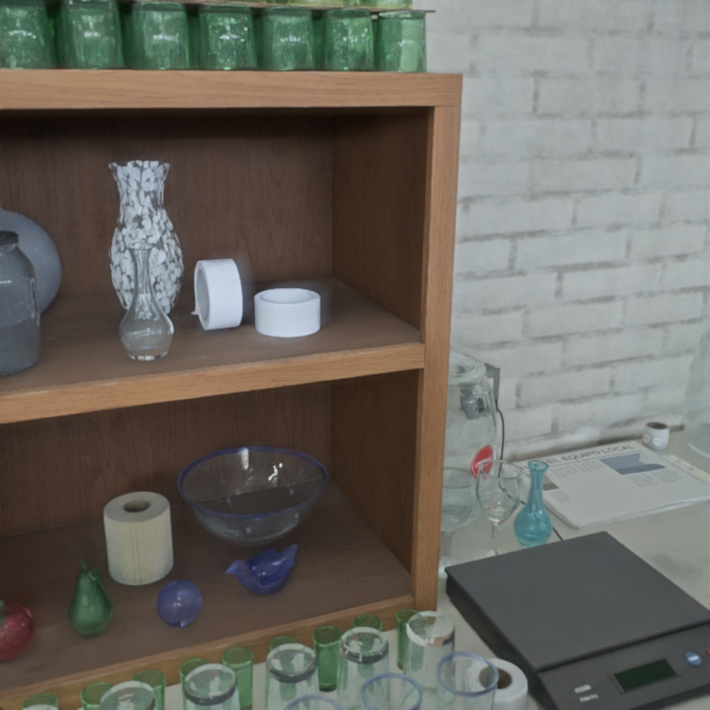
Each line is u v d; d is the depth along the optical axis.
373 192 1.412
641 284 2.046
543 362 2.004
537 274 1.926
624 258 2.007
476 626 1.369
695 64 1.913
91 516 1.607
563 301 1.979
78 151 1.402
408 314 1.337
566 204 1.893
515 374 1.989
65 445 1.546
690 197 2.022
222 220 1.529
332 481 1.771
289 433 1.714
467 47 1.693
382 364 1.222
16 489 1.536
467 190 1.787
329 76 1.063
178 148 1.461
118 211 1.455
